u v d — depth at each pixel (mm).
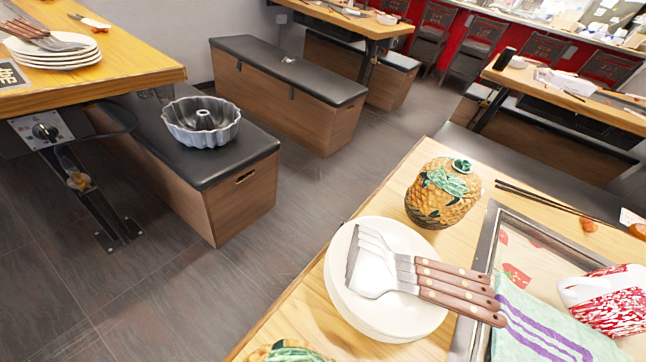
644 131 1122
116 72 602
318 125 1521
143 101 1009
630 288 309
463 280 289
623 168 1600
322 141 1570
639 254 470
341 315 292
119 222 965
